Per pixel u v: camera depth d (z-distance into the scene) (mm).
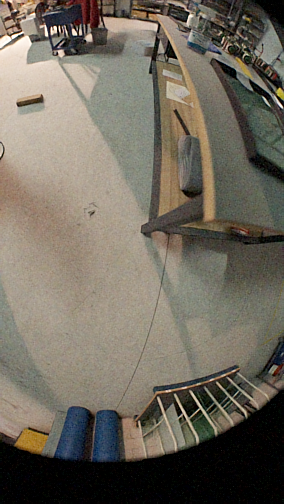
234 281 950
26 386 738
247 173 252
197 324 893
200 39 300
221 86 320
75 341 903
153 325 919
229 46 369
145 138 1228
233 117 288
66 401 699
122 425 449
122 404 684
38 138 1257
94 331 923
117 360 853
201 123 293
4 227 1098
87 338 909
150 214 877
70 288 999
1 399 594
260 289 898
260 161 239
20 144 1253
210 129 275
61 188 1150
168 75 1157
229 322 862
